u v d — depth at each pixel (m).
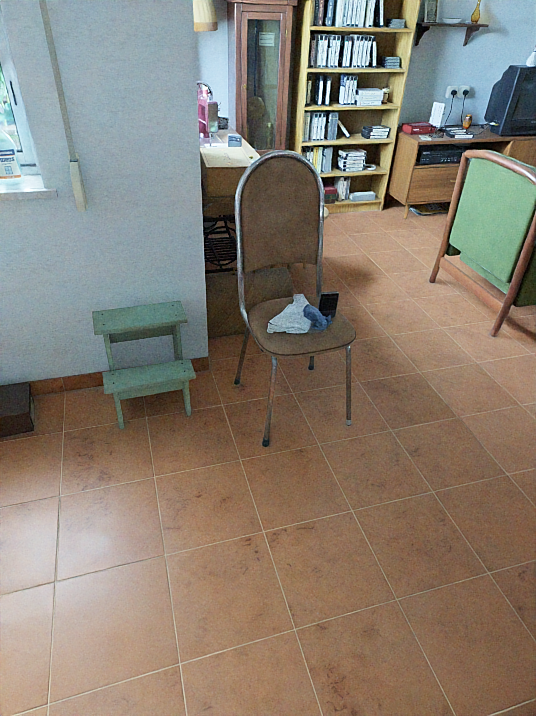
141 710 1.290
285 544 1.682
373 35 3.690
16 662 1.368
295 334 1.871
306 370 2.453
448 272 3.093
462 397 2.337
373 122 4.064
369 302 3.018
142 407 2.192
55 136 1.672
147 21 1.564
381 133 3.945
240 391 2.305
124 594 1.525
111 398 2.231
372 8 3.418
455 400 2.318
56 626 1.445
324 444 2.058
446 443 2.092
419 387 2.383
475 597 1.565
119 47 1.582
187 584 1.557
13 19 1.473
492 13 3.872
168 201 1.901
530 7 3.930
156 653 1.397
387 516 1.789
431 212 4.268
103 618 1.467
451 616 1.514
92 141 1.711
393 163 4.097
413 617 1.506
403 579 1.601
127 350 2.233
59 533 1.683
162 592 1.534
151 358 2.294
